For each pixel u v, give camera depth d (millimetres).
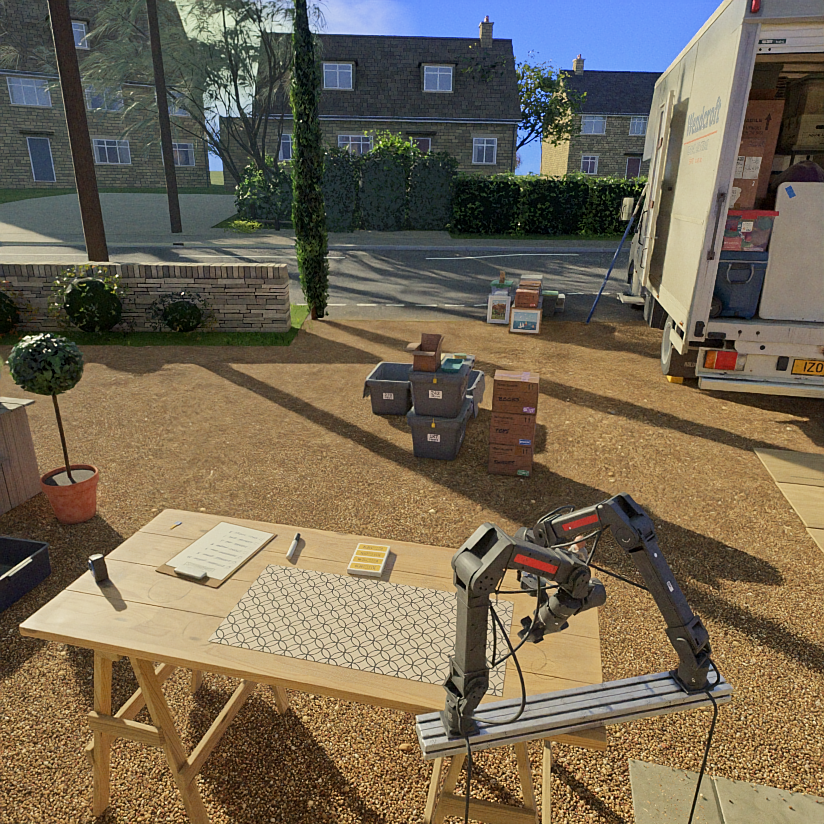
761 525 3668
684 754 2167
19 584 2899
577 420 5297
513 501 3906
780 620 2860
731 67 4474
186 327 7610
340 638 1593
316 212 8495
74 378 3327
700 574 3196
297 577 1839
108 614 1670
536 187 17423
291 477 4190
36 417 5176
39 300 8007
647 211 8224
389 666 1503
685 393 6055
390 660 1522
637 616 2864
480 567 1140
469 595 1153
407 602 1736
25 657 2558
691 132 5752
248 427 5028
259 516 3689
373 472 4276
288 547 1994
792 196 4910
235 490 3987
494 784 2050
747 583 3121
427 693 1426
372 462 4429
